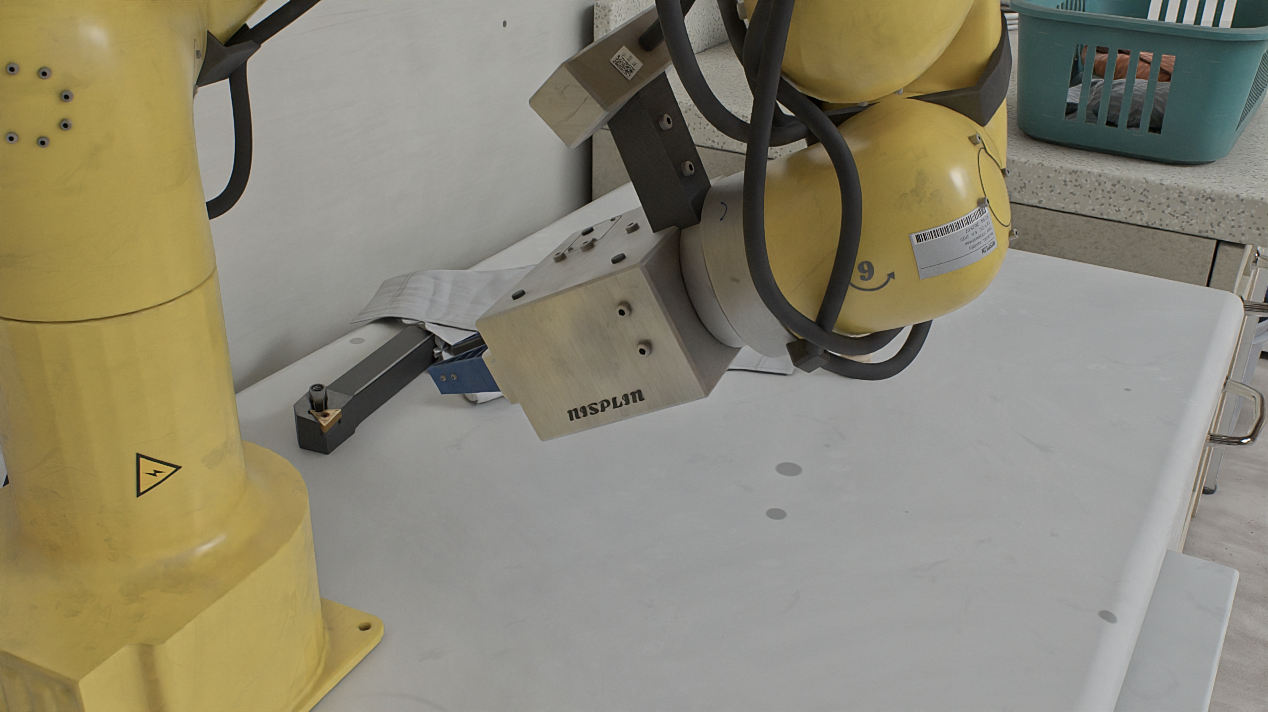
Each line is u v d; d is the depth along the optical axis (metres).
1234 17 1.160
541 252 0.923
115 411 0.411
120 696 0.408
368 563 0.576
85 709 0.395
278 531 0.465
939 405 0.722
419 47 0.952
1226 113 0.946
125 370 0.407
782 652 0.525
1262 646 1.853
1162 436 0.694
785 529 0.606
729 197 0.491
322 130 0.881
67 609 0.422
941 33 0.420
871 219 0.449
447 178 1.021
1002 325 0.822
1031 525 0.613
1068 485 0.647
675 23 0.379
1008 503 0.630
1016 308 0.847
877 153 0.451
